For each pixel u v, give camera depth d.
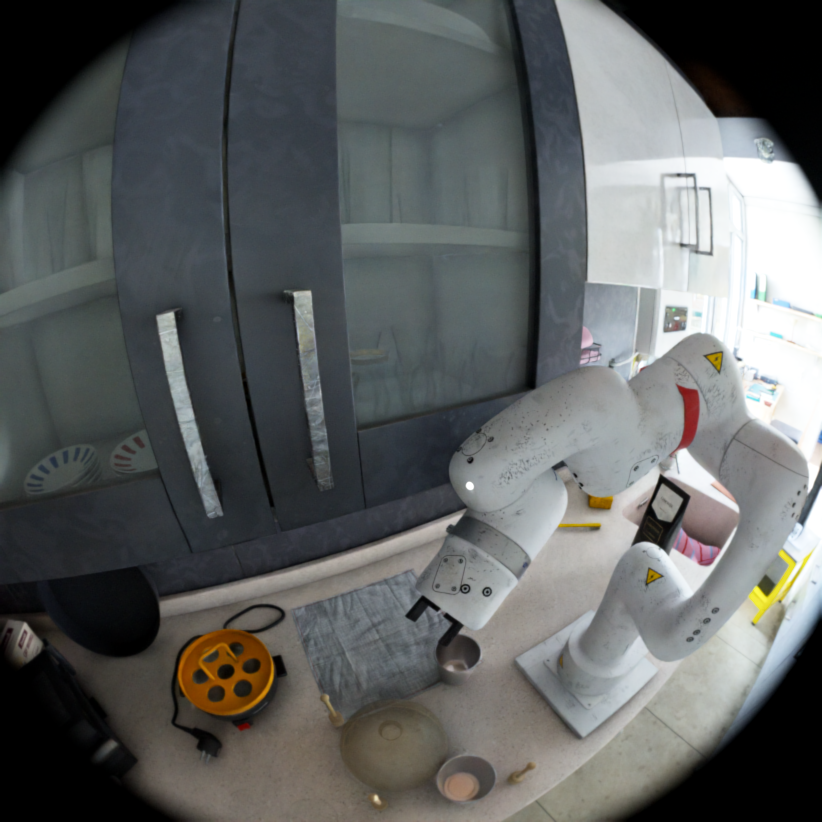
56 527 0.197
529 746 0.353
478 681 0.480
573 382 0.262
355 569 0.750
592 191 0.328
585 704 0.386
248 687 0.432
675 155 0.390
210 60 0.145
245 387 0.351
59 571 0.204
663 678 0.394
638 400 0.259
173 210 0.182
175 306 0.204
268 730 0.390
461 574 0.272
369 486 0.320
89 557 0.217
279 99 0.181
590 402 0.245
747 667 0.813
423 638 0.574
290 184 0.210
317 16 0.158
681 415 0.240
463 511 0.852
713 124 0.445
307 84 0.184
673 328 1.092
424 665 0.519
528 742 0.360
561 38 0.239
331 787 0.308
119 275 0.179
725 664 0.896
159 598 0.571
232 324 0.227
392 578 0.722
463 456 0.289
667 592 0.290
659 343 1.062
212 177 0.185
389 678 0.497
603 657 0.386
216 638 0.493
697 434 0.287
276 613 0.627
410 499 0.778
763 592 1.028
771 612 1.006
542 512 0.282
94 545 0.218
